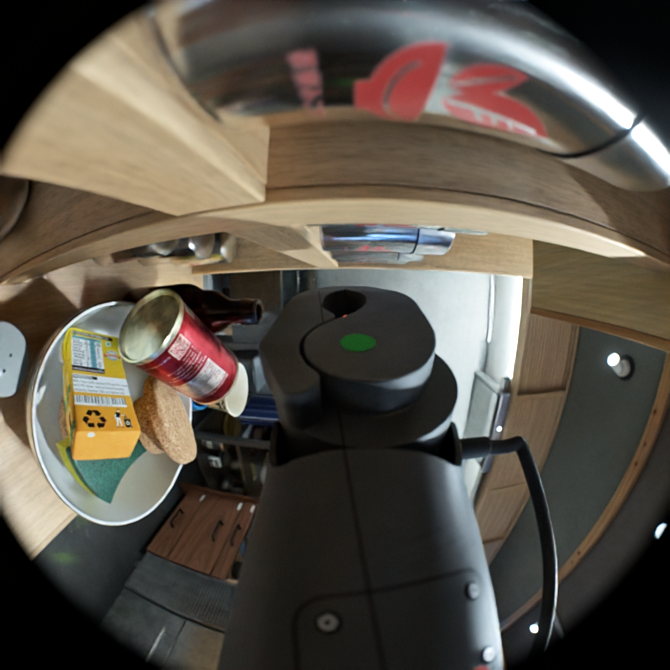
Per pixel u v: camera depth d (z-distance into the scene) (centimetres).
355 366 7.3
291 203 7.1
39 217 7.6
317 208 7.6
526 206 6.5
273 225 9.7
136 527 79.1
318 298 12.5
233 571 77.2
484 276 152.8
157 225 7.5
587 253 15.3
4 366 7.2
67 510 13.4
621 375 72.9
